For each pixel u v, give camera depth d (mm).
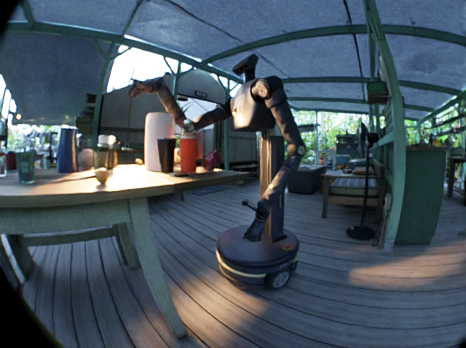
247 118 844
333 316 500
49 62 1177
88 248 766
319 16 1526
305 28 1895
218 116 1041
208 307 605
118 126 2227
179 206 2298
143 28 1824
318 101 5493
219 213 2132
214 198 2864
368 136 1310
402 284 539
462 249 471
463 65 953
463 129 1447
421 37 1110
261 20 1826
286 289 770
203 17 1709
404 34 1155
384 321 351
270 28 2001
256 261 747
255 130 990
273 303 659
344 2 1160
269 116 871
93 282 475
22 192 98
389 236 953
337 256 1050
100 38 1544
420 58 1450
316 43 2170
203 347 342
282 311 594
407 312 328
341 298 615
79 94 2536
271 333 451
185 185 475
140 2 1119
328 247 1207
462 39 606
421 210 878
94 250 781
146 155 697
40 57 904
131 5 1217
